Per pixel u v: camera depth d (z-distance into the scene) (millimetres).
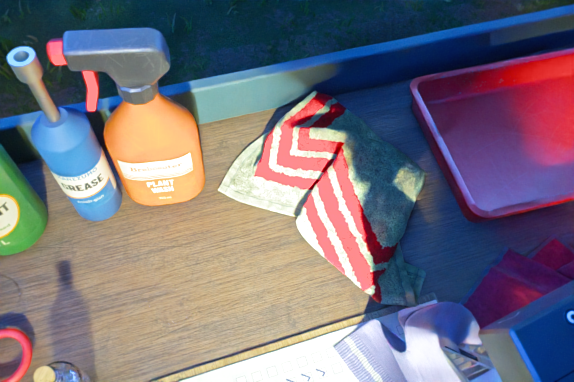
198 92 636
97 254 598
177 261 598
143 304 572
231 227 621
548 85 747
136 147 521
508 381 209
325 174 619
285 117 672
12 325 555
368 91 732
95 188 554
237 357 545
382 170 635
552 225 640
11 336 535
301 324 568
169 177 576
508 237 630
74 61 431
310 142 644
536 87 744
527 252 621
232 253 605
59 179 533
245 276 592
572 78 755
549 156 686
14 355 540
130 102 482
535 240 629
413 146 689
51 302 569
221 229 620
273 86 668
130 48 432
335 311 577
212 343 555
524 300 569
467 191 606
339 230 608
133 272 589
